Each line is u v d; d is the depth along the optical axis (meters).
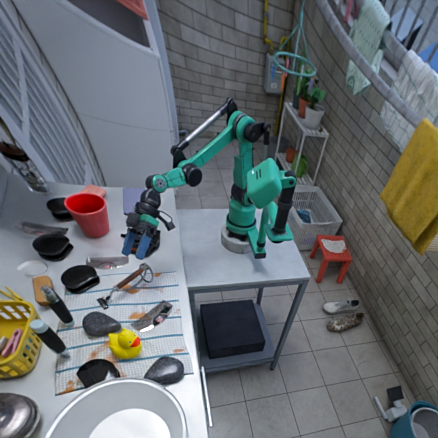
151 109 1.959
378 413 1.696
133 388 0.602
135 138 2.061
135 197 1.040
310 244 2.374
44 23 1.738
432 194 0.926
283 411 1.597
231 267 1.034
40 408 0.605
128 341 0.651
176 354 0.729
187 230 1.102
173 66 2.756
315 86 2.459
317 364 1.811
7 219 0.880
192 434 0.632
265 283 1.040
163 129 2.057
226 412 1.537
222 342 1.483
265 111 3.181
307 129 2.271
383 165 1.798
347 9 1.673
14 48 1.508
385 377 1.848
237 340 1.506
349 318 1.969
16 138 1.139
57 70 1.817
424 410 1.490
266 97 3.081
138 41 2.153
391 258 1.844
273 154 2.974
